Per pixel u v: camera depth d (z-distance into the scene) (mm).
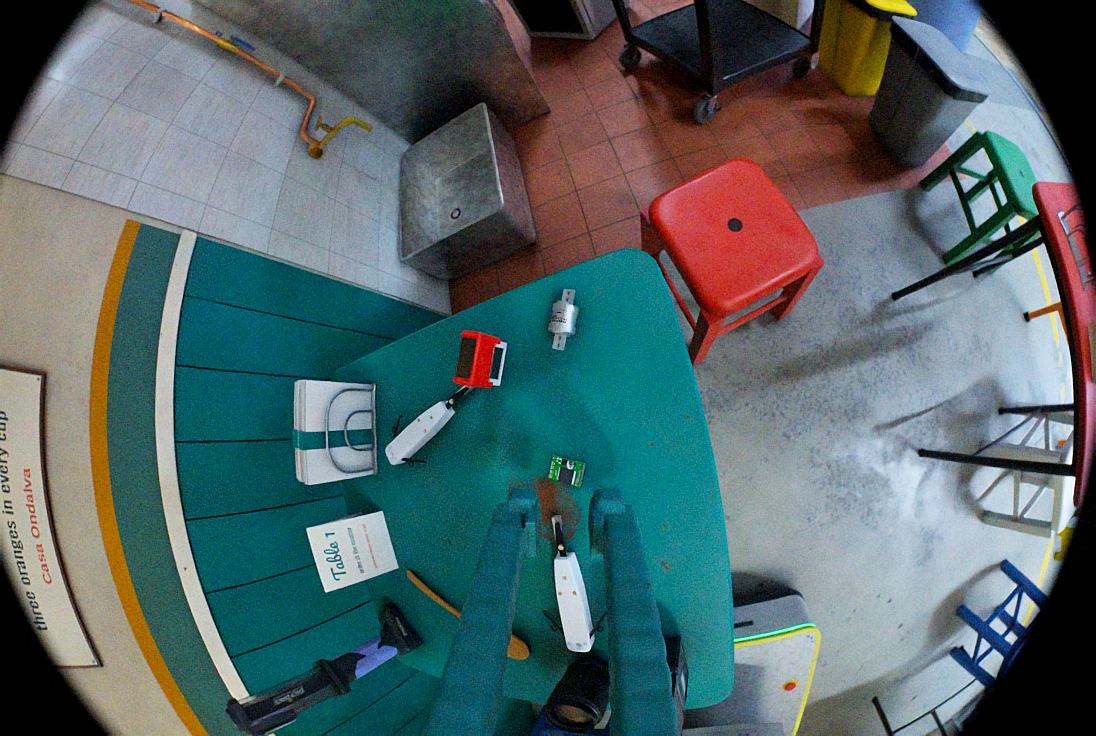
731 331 896
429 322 1198
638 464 311
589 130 1181
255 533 459
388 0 604
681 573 274
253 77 542
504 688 333
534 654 325
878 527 576
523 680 324
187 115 373
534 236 1156
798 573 683
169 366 376
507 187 1015
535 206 1246
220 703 184
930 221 541
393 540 443
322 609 515
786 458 775
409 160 1265
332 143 874
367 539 418
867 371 678
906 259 610
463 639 129
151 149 304
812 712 450
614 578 173
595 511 241
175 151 369
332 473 400
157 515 286
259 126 597
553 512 343
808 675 394
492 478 380
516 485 366
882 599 488
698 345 733
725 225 534
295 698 192
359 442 452
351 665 292
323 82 826
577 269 364
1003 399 323
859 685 389
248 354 557
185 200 419
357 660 305
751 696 451
